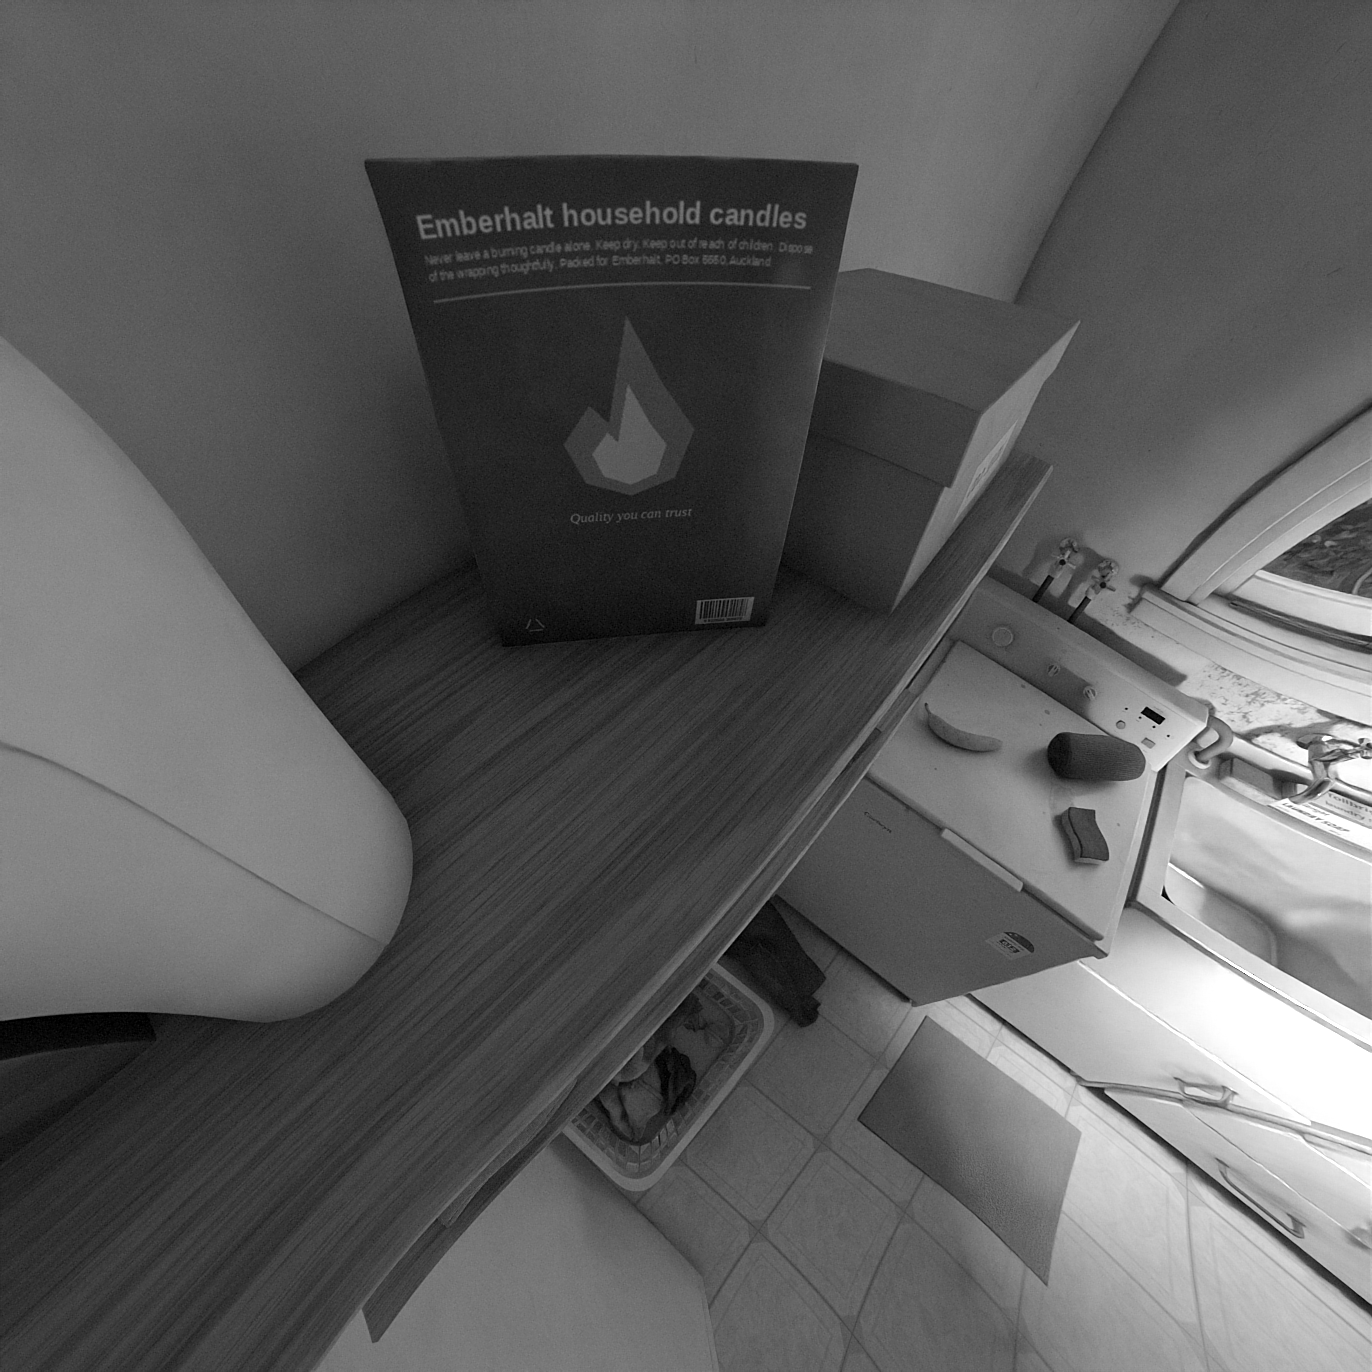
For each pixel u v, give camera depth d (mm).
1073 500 969
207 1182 126
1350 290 625
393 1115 139
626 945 176
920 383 188
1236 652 884
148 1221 123
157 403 146
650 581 233
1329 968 920
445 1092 145
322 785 133
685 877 191
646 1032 459
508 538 205
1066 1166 1212
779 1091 1374
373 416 208
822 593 284
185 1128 133
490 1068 150
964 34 334
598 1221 911
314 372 177
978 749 978
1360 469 686
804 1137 1295
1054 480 974
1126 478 868
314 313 164
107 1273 119
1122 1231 1147
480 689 241
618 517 204
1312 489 708
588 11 172
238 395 161
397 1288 332
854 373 196
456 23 150
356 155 147
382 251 167
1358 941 917
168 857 86
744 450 185
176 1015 151
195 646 88
